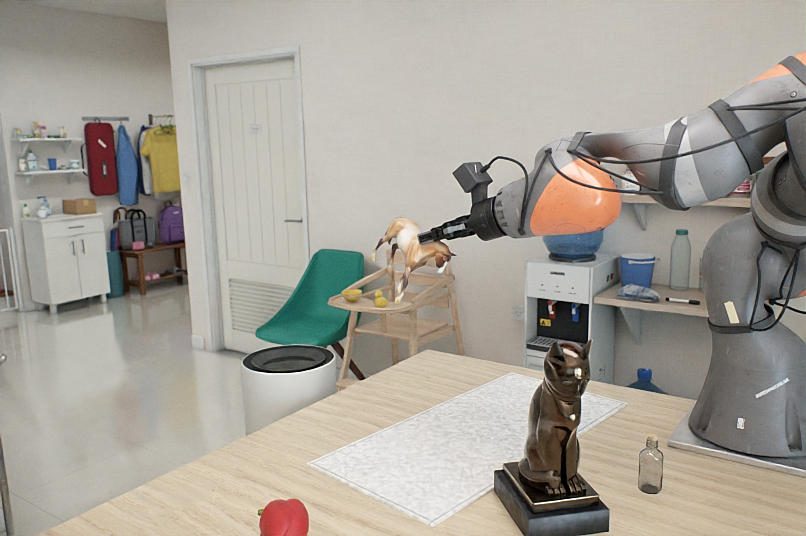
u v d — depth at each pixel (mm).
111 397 4182
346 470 1292
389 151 3828
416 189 3768
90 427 3749
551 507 1069
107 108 6810
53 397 4202
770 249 1255
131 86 7001
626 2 2982
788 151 981
